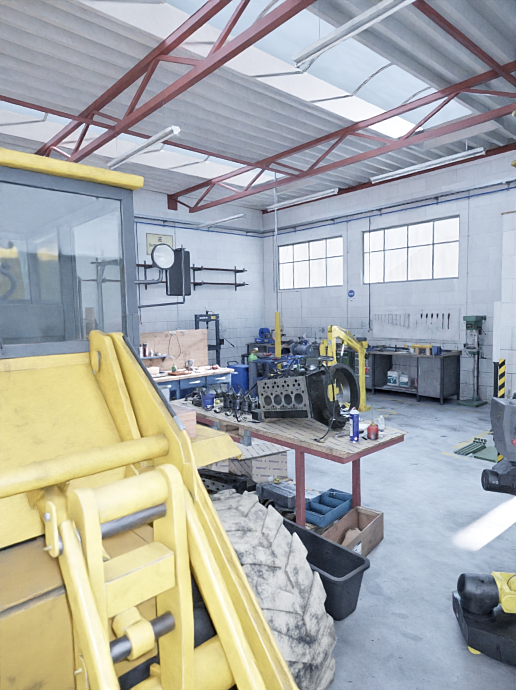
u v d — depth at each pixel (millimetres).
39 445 1870
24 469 1501
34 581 1407
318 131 7146
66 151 7824
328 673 1765
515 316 4822
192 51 4779
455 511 4039
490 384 8331
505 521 3846
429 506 4145
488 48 5095
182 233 10814
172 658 1232
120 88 5367
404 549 3426
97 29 4528
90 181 2224
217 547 1629
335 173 9203
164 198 10457
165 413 1872
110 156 7936
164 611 1250
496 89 6058
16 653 1302
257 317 12524
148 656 1585
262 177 10285
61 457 1594
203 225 9675
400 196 9395
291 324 11949
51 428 1944
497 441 2443
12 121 6921
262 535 1843
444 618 2679
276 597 1666
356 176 9629
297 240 11589
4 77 5284
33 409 1964
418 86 6726
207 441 2137
